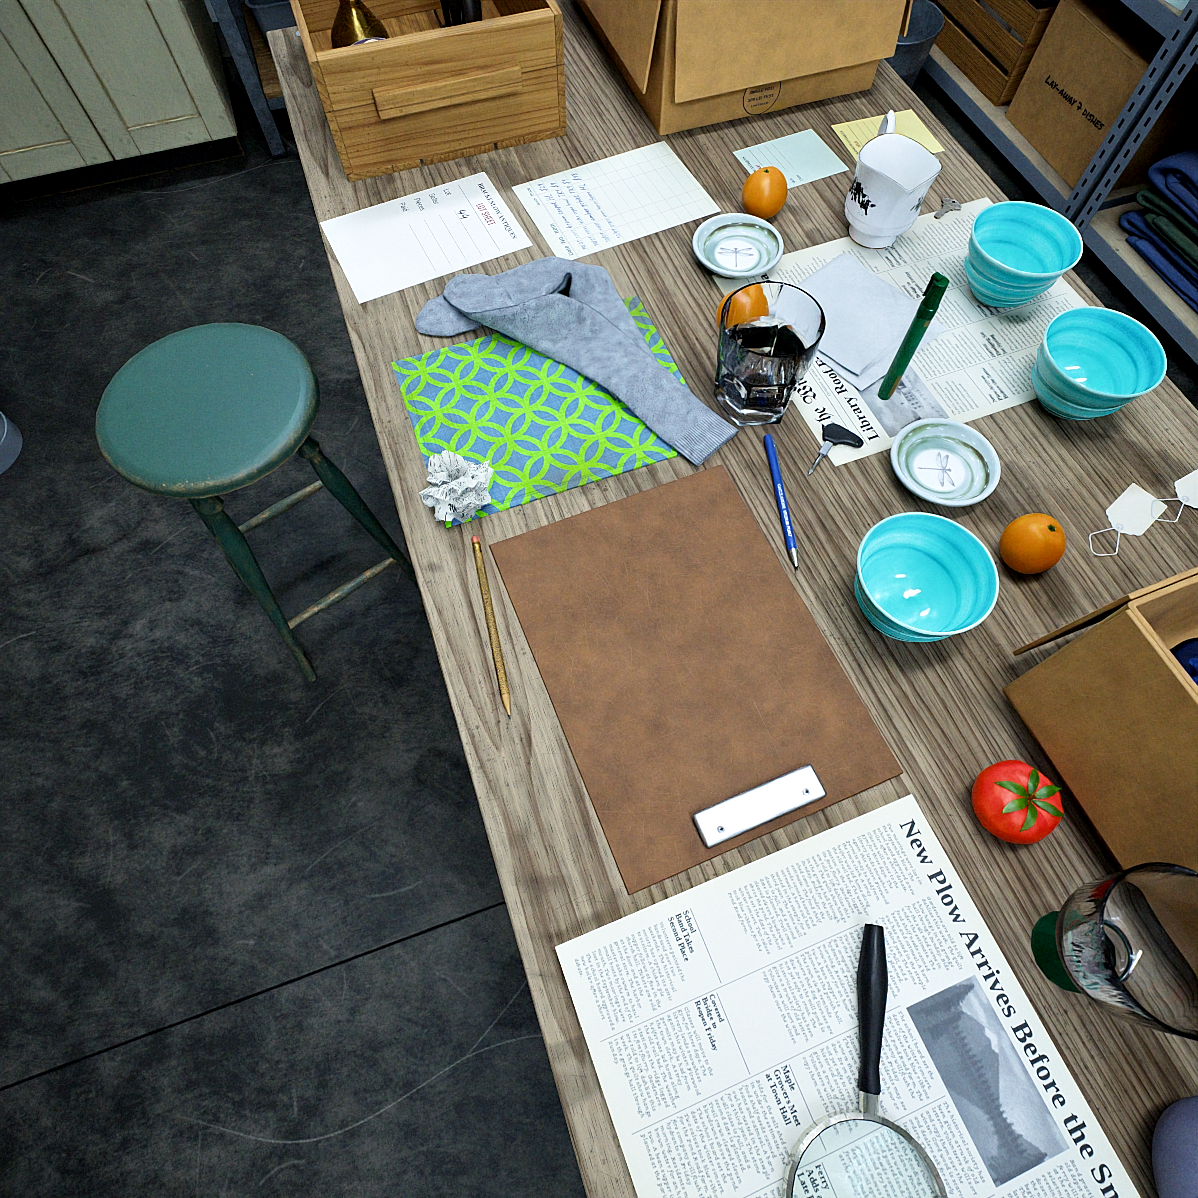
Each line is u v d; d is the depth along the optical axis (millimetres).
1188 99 1822
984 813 528
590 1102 477
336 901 1328
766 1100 467
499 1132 1180
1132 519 668
